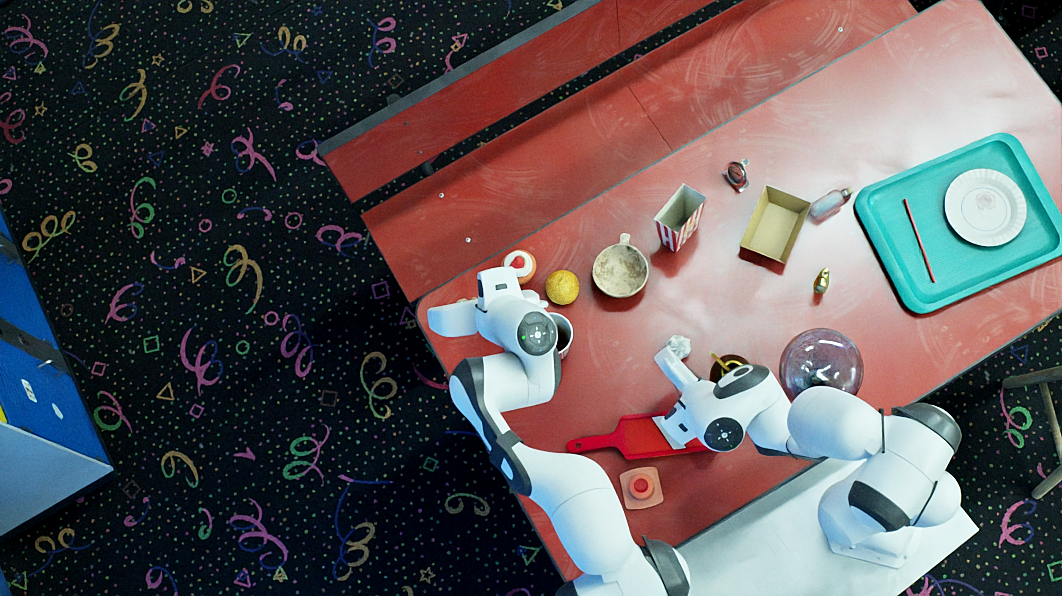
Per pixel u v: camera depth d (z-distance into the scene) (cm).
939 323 254.1
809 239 262.2
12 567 334.6
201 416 342.0
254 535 330.7
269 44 374.5
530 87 288.6
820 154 267.6
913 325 254.5
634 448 250.9
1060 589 305.6
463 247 300.5
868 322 255.7
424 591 322.0
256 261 353.9
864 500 185.7
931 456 185.1
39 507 322.7
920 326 254.3
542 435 255.6
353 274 349.7
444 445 332.8
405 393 338.1
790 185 266.2
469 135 293.7
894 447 186.7
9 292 322.9
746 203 265.9
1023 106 266.2
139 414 343.9
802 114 270.7
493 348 262.1
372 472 332.6
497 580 321.0
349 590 323.9
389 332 343.7
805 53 306.7
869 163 265.9
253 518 332.1
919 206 261.5
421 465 331.9
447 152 357.9
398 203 305.6
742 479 248.9
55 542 335.5
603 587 186.2
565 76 293.0
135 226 361.1
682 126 304.1
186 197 362.1
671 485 250.0
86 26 383.6
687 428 231.1
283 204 358.3
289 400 340.8
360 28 372.9
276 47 373.9
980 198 260.6
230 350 346.8
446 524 326.6
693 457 251.2
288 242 354.6
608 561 182.8
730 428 216.1
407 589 322.6
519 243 268.4
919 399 249.9
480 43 367.2
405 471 331.8
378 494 330.7
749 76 306.3
